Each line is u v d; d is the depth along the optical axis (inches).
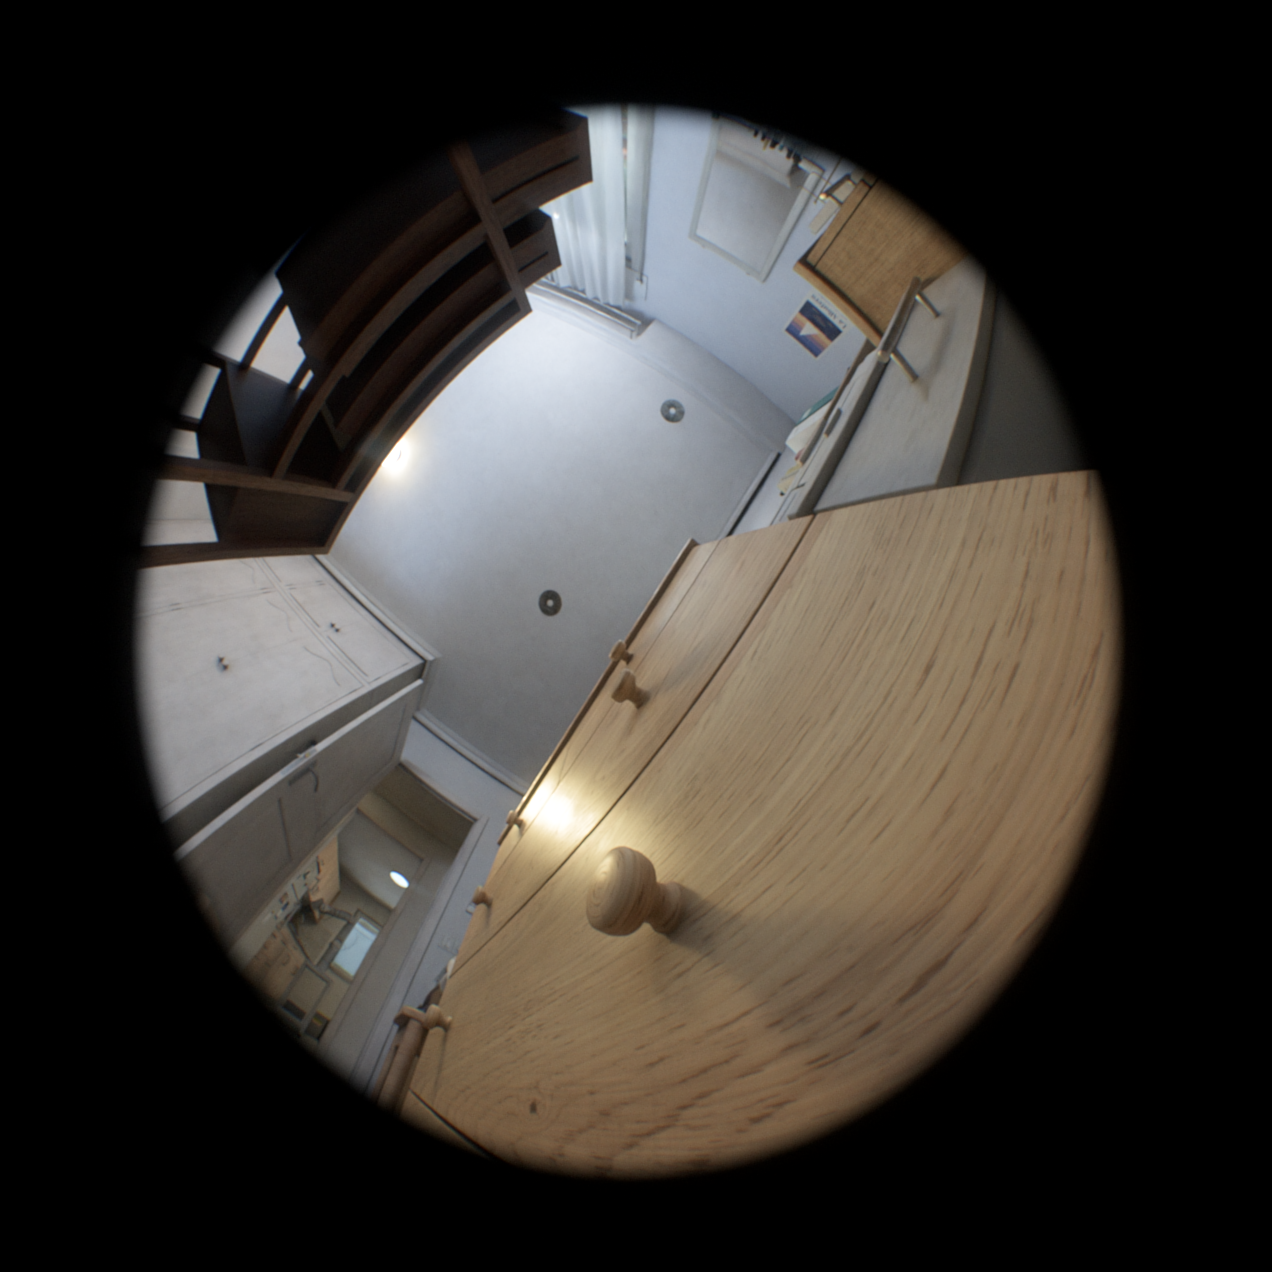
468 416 74.00
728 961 2.43
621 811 7.68
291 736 36.99
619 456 78.83
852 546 4.61
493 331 15.92
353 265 5.83
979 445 3.42
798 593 5.72
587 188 25.55
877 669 3.05
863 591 3.89
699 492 81.41
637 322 66.39
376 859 111.77
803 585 5.67
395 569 84.37
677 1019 2.24
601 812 8.89
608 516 82.85
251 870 18.59
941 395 4.15
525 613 88.83
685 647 10.69
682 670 9.71
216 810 17.89
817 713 3.71
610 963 3.93
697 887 3.72
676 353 69.51
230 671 30.84
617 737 12.11
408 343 12.37
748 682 5.84
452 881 58.17
